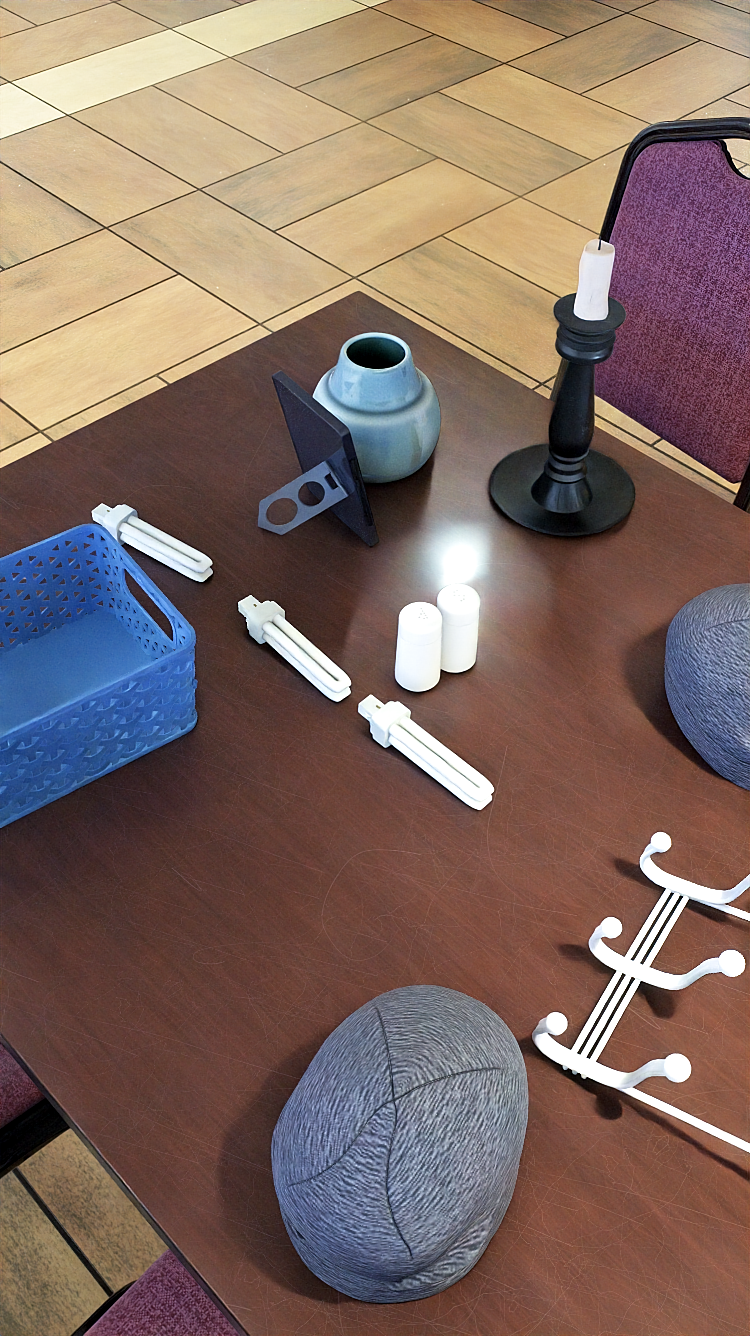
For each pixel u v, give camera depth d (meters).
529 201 3.474
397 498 1.455
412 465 1.454
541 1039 0.991
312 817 1.154
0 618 1.249
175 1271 1.160
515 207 3.446
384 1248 0.818
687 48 4.171
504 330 3.044
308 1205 0.833
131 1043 1.005
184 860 1.121
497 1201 0.858
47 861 1.119
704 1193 0.931
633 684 1.267
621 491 1.459
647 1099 0.960
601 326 1.274
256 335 3.017
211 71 4.008
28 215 3.386
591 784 1.183
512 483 1.471
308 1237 0.848
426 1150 0.816
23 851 1.125
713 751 1.180
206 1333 1.118
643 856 1.088
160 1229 0.912
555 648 1.299
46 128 3.730
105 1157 0.944
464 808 1.162
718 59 4.115
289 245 3.298
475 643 1.257
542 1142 0.955
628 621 1.327
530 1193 0.930
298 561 1.382
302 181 3.531
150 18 4.286
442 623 1.231
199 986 1.039
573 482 1.424
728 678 1.139
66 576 1.268
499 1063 0.879
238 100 3.870
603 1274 0.893
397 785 1.179
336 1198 0.822
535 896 1.100
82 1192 1.669
